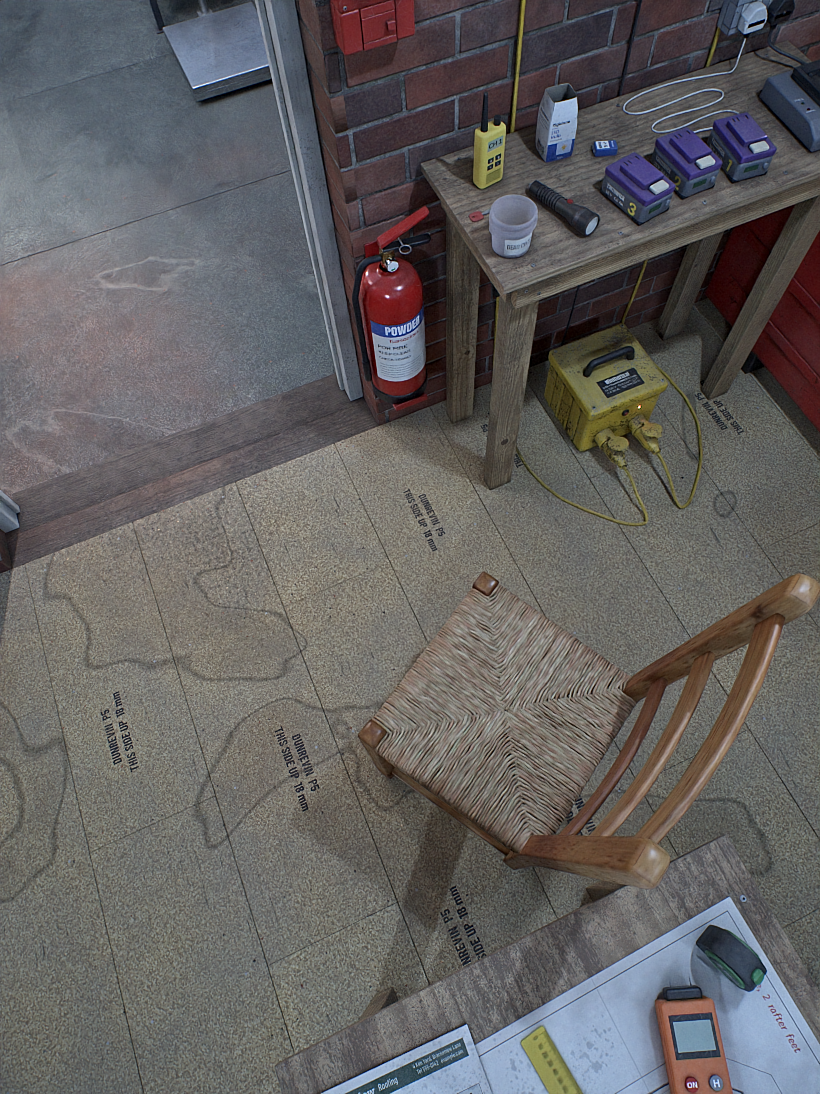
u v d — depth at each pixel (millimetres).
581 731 1374
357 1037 891
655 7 1422
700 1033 850
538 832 1300
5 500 2080
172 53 3085
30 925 1680
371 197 1519
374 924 1655
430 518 2093
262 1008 1593
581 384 2002
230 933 1658
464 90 1401
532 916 1650
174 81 3003
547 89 1388
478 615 1480
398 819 1749
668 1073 853
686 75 1573
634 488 2042
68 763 1835
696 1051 843
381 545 2062
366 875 1699
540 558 2026
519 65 1393
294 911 1672
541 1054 874
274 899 1684
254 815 1765
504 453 1964
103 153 2829
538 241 1380
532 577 2003
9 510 2105
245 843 1738
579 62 1454
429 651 1457
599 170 1457
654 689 1237
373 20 1173
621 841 787
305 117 1446
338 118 1343
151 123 2895
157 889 1703
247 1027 1579
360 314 1640
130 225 2651
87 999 1613
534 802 1323
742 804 1734
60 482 2187
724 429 2184
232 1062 1553
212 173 2758
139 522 2123
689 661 1115
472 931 1642
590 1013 892
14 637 1985
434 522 2087
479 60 1361
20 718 1888
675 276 2222
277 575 2034
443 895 1675
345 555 2053
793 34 1620
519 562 2023
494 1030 889
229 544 2081
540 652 1444
